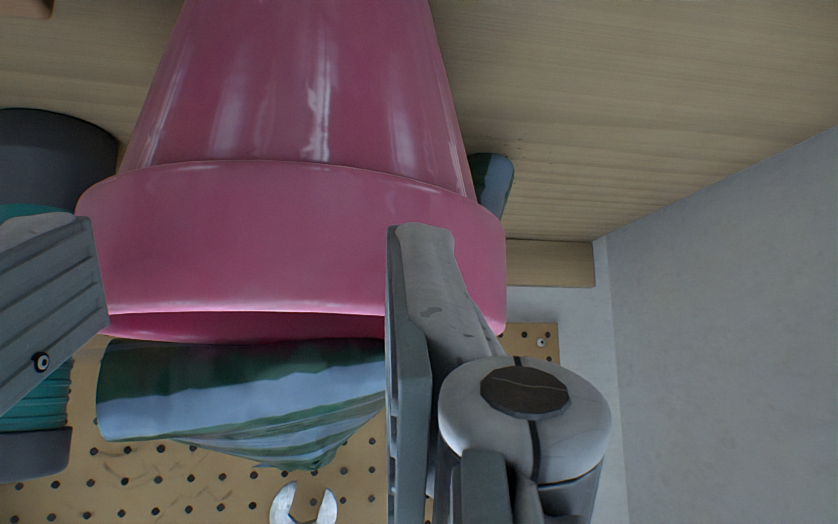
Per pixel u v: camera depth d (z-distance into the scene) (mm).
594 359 569
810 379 351
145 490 438
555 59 243
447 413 50
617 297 575
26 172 278
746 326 404
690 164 367
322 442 280
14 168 277
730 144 335
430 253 92
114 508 431
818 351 347
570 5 207
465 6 207
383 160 143
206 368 210
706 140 329
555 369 57
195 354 215
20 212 279
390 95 153
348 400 228
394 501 63
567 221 501
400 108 154
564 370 57
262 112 138
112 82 258
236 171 124
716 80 262
